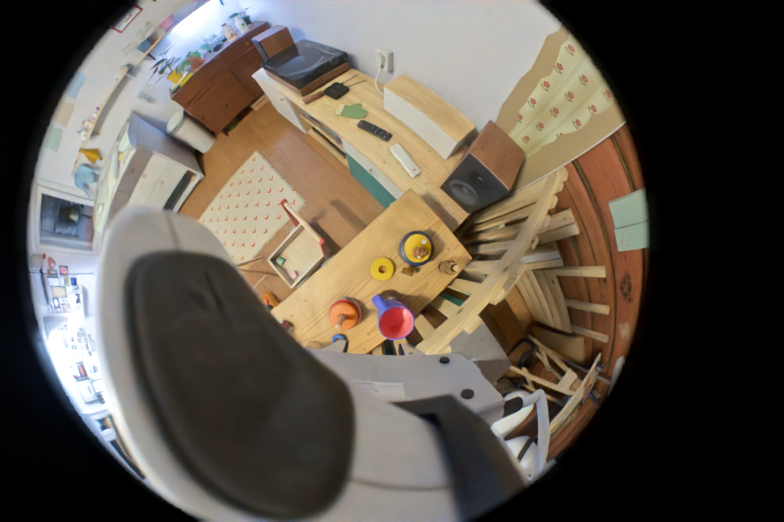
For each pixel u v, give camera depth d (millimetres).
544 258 524
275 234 1365
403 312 511
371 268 526
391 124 717
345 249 561
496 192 409
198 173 1470
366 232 555
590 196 223
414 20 320
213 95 1065
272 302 1223
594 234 241
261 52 752
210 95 1044
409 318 461
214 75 914
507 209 630
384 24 417
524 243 335
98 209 650
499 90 337
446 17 228
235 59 912
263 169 1440
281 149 1435
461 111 569
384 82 787
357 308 511
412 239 465
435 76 518
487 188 430
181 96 850
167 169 1146
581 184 247
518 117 349
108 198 684
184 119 1137
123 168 677
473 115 531
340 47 726
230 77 1030
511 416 181
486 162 387
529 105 273
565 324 515
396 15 339
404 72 623
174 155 1192
